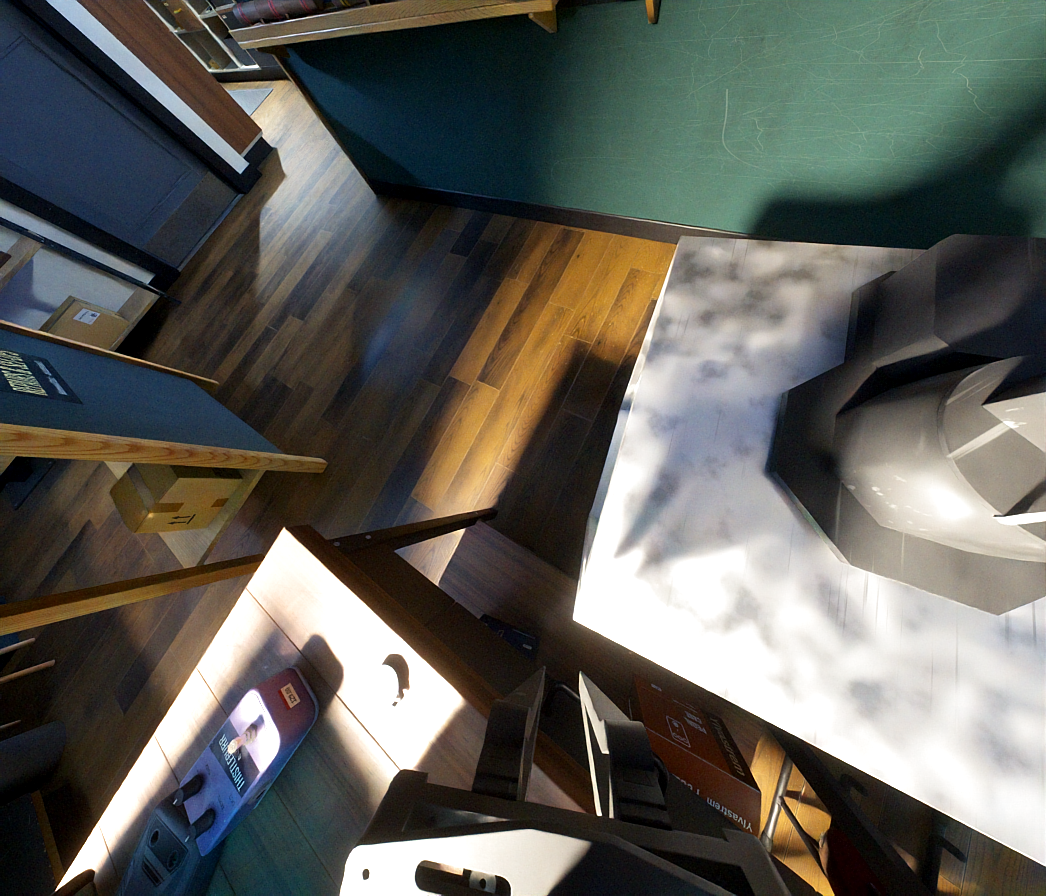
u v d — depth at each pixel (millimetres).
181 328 1957
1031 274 187
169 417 1037
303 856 244
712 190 973
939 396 162
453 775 236
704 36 687
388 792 97
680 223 1128
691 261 310
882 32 579
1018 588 177
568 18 764
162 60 1862
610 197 1165
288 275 1837
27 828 989
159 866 241
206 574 1033
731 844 89
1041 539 132
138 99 1767
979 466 145
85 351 1233
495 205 1481
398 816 90
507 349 1256
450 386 1270
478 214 1570
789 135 771
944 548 190
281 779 267
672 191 1035
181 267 2218
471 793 98
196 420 1120
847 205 846
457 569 839
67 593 779
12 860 930
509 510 1042
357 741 261
